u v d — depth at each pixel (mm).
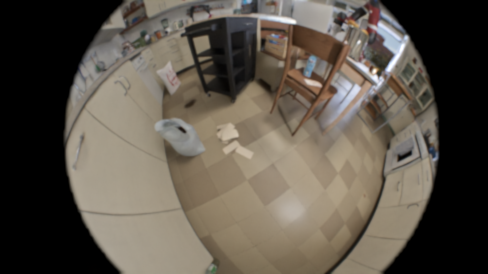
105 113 155
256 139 916
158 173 502
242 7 1524
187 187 697
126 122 327
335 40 221
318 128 994
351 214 545
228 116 1029
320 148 885
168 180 575
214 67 911
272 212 639
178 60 1289
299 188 721
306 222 583
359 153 854
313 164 813
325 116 1085
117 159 205
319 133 965
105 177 106
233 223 594
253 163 817
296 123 1011
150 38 606
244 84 1085
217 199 675
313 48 340
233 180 750
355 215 528
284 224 589
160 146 675
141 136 459
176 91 1278
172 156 811
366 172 734
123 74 275
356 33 228
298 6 858
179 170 757
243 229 573
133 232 104
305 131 969
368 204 546
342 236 448
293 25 314
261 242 521
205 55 662
